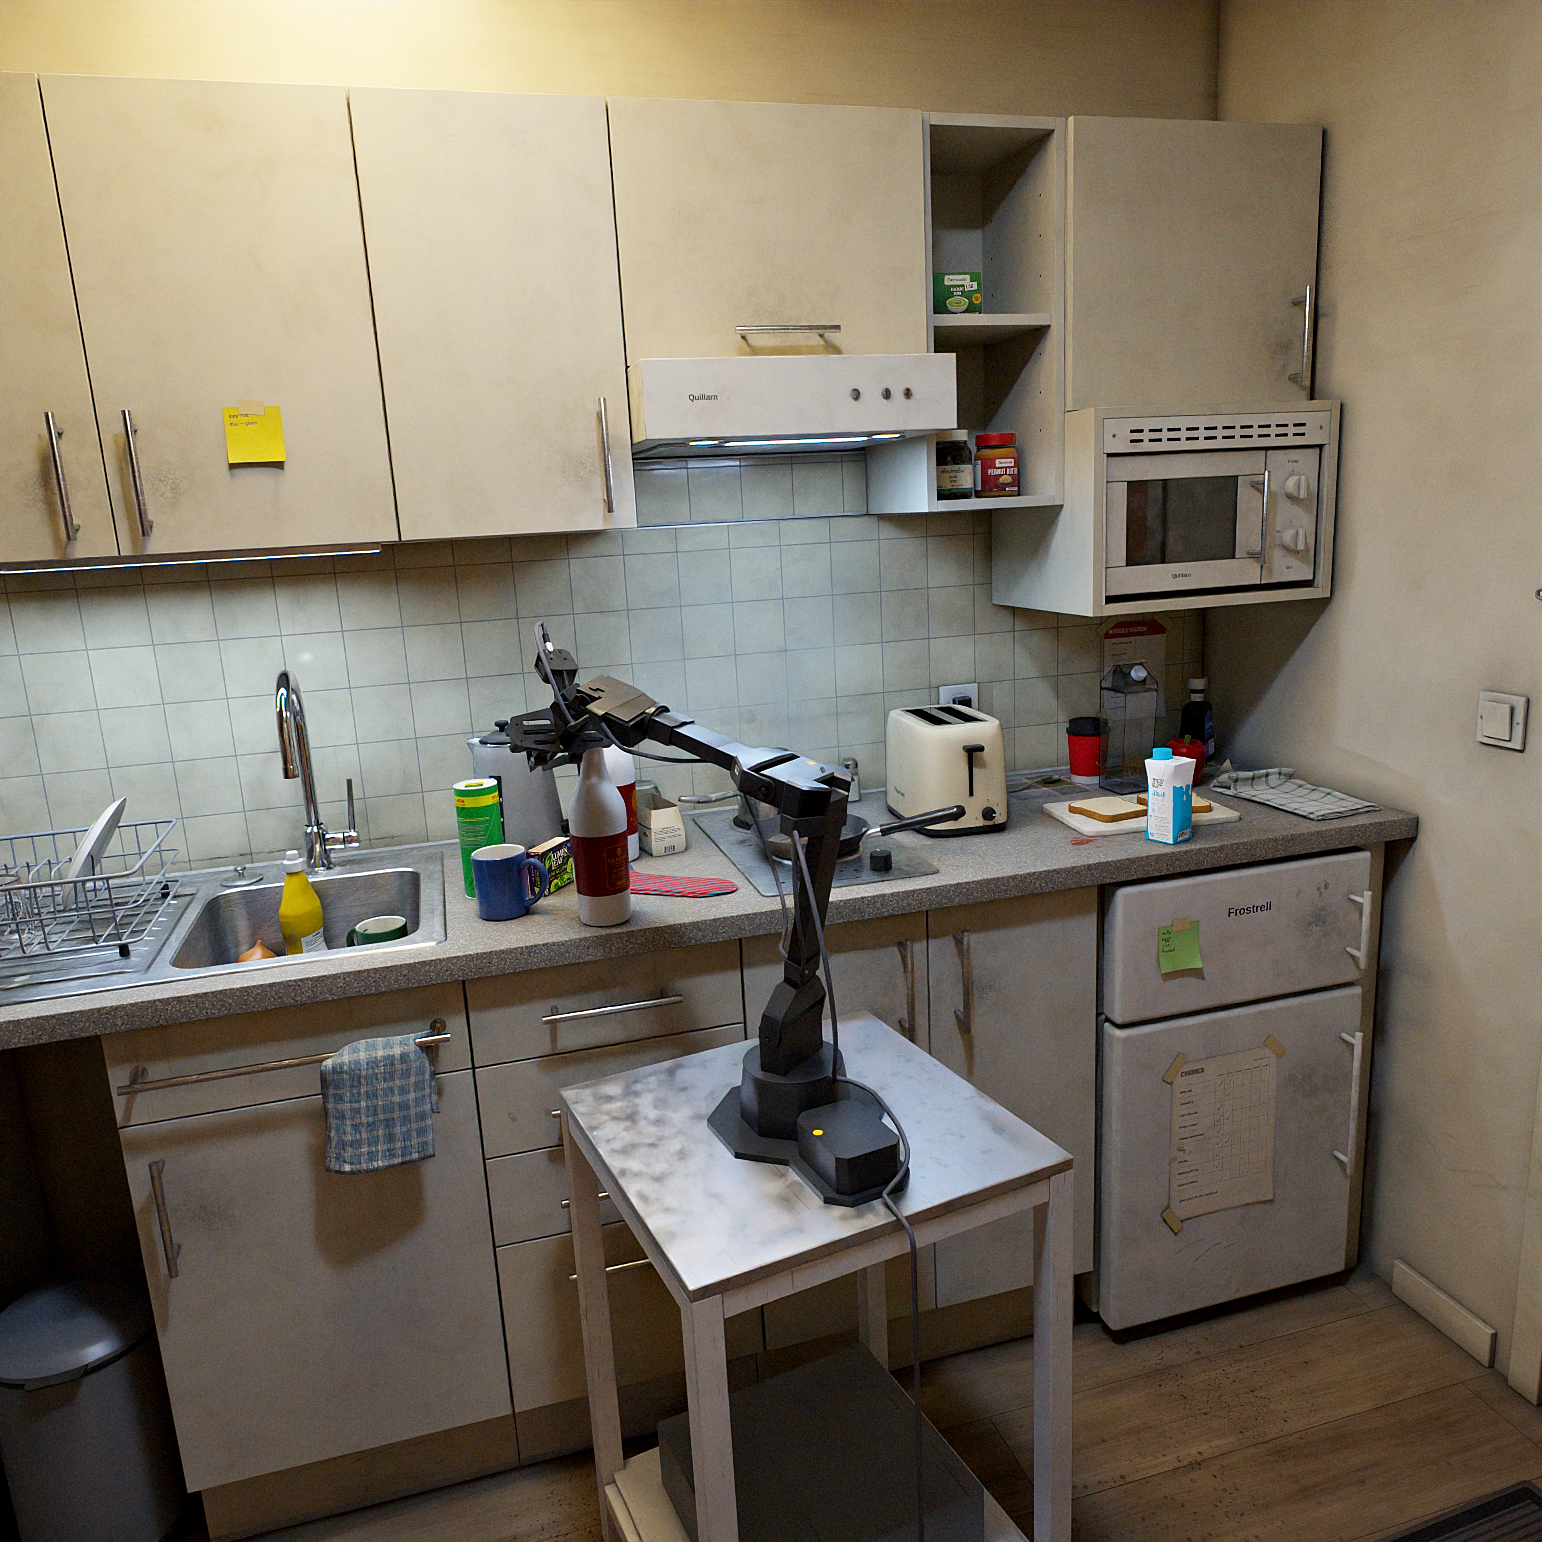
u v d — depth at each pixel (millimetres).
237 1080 1574
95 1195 2117
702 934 1684
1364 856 1994
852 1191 1267
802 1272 1200
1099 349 1996
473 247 1696
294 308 1648
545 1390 1796
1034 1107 1943
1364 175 1969
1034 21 2166
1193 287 2021
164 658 1965
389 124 1636
